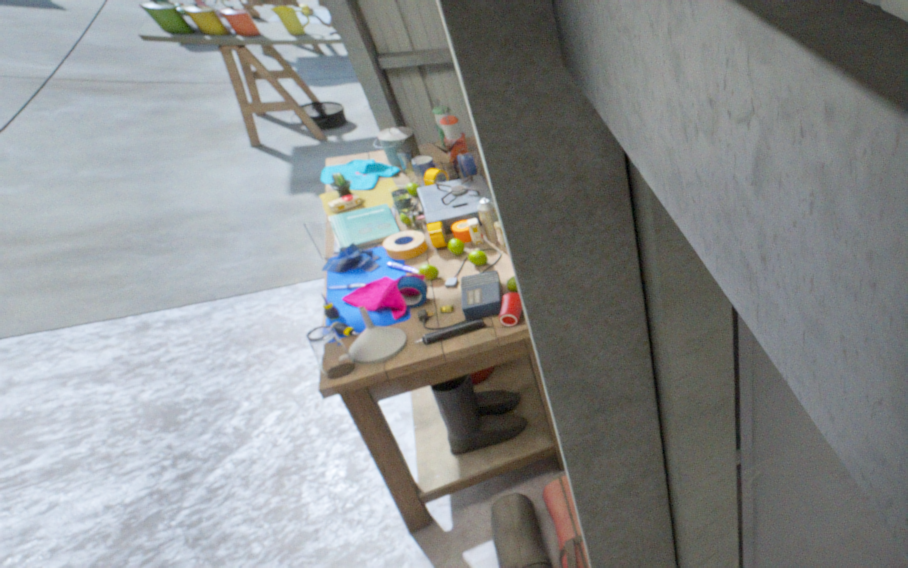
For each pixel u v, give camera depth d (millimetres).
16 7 6773
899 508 352
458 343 2361
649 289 1180
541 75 924
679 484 1413
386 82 3584
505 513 2592
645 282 1196
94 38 6483
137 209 4486
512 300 2446
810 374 415
